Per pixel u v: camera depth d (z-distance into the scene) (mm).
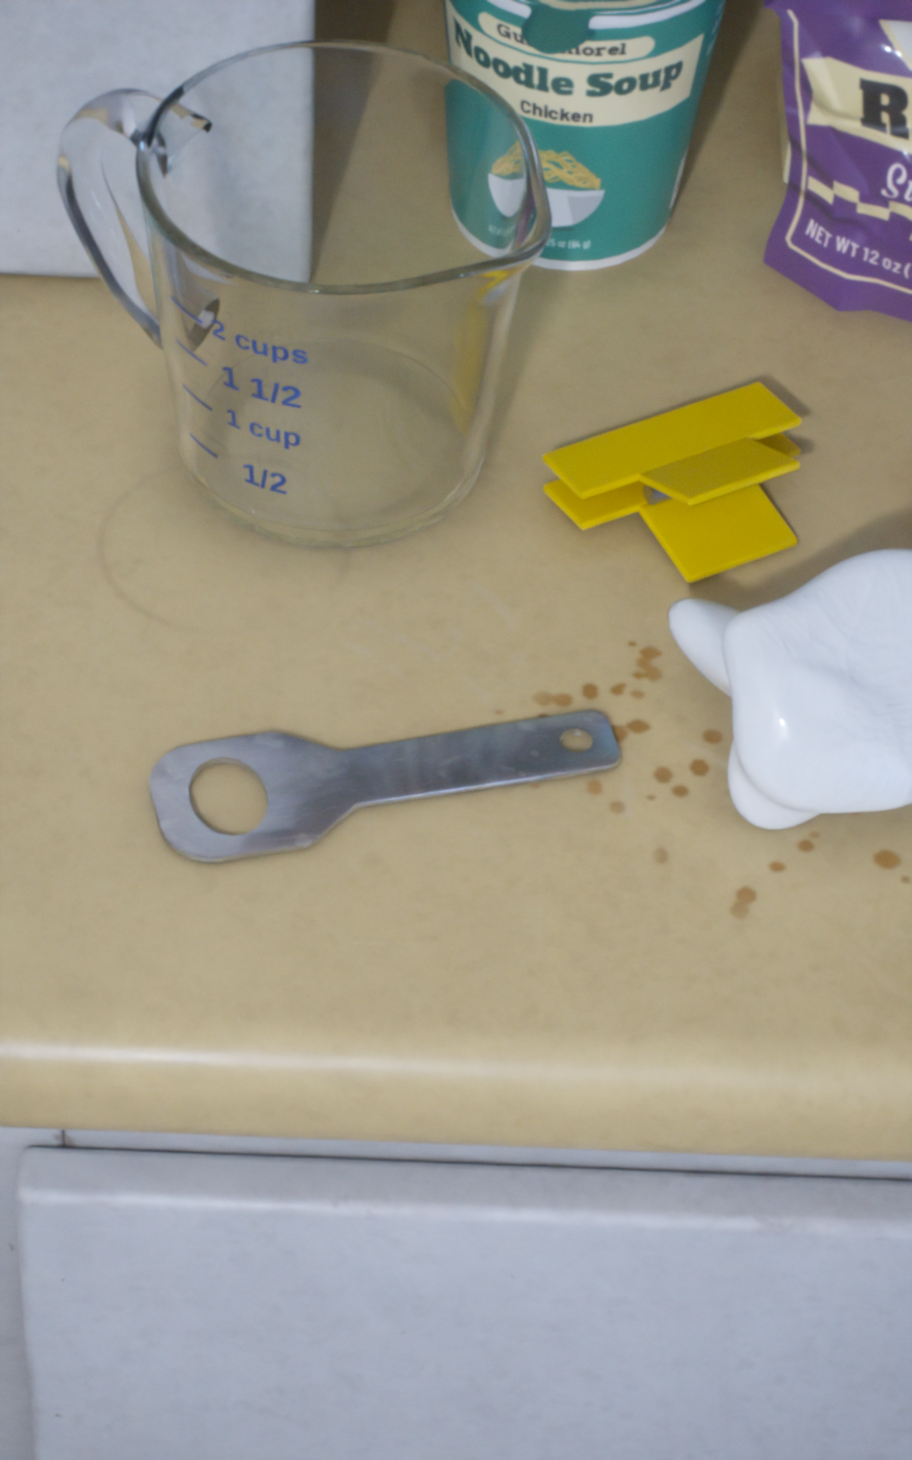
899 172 1113
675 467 1068
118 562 1060
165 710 1020
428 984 957
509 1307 1044
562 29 1065
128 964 957
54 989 950
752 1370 1065
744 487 1052
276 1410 1083
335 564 1063
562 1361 1063
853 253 1140
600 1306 1043
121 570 1057
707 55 1119
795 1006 957
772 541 1072
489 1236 1020
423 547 1069
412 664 1037
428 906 975
